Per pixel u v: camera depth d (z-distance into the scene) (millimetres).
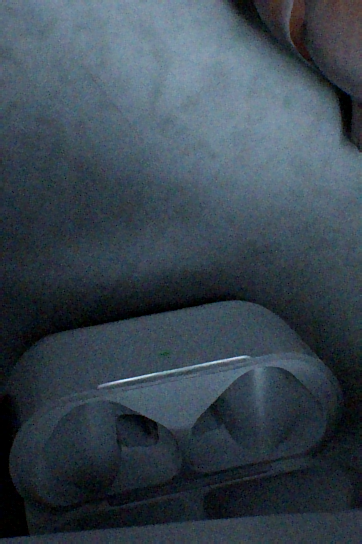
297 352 153
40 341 165
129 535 85
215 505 153
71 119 164
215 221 176
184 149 170
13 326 174
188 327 163
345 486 154
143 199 171
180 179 172
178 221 174
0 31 156
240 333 159
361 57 129
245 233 178
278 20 137
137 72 164
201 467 157
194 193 173
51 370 154
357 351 192
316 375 155
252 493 155
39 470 154
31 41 158
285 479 155
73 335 164
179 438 153
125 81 164
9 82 159
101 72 162
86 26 159
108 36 160
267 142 173
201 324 163
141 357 155
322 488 157
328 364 192
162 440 158
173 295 179
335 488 156
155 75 165
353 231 183
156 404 150
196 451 160
